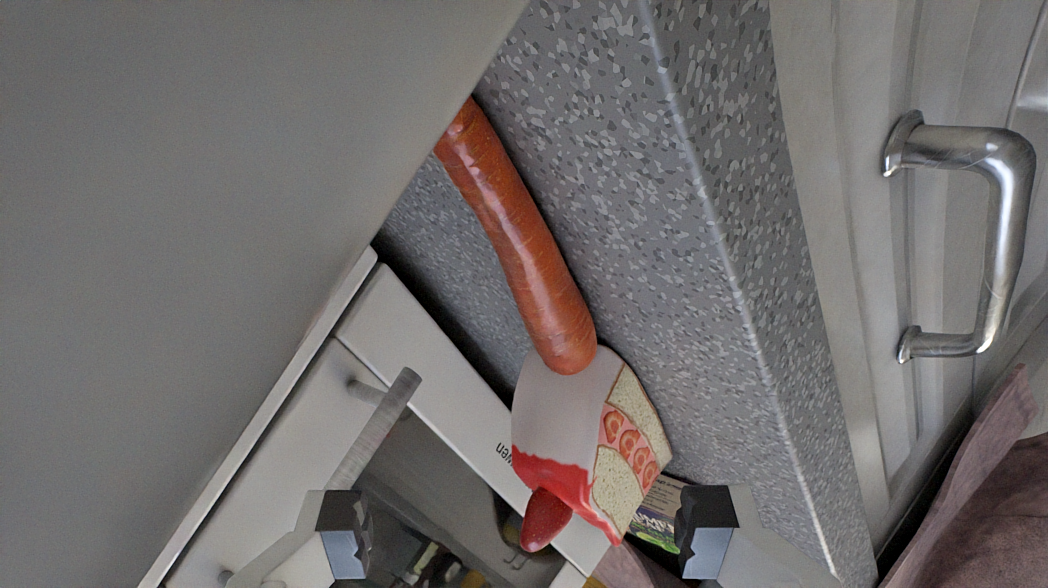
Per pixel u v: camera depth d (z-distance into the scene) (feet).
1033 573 1.857
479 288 1.212
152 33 0.197
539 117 0.737
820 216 0.924
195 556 1.222
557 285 0.938
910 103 0.990
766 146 0.724
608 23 0.589
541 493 1.222
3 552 0.226
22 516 0.225
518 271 0.912
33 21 0.183
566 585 2.017
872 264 1.109
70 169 0.196
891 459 1.564
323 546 0.556
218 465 0.275
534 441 1.208
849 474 1.264
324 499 0.569
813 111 0.820
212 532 1.223
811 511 1.233
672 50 0.592
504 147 0.818
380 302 1.246
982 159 0.916
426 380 1.382
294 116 0.227
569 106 0.697
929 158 0.942
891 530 1.718
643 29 0.575
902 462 1.591
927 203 1.130
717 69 0.634
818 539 1.326
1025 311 1.647
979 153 0.915
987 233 0.997
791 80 0.772
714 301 0.844
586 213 0.839
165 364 0.233
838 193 0.928
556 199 0.849
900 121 0.943
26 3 0.182
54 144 0.192
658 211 0.759
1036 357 1.858
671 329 0.959
